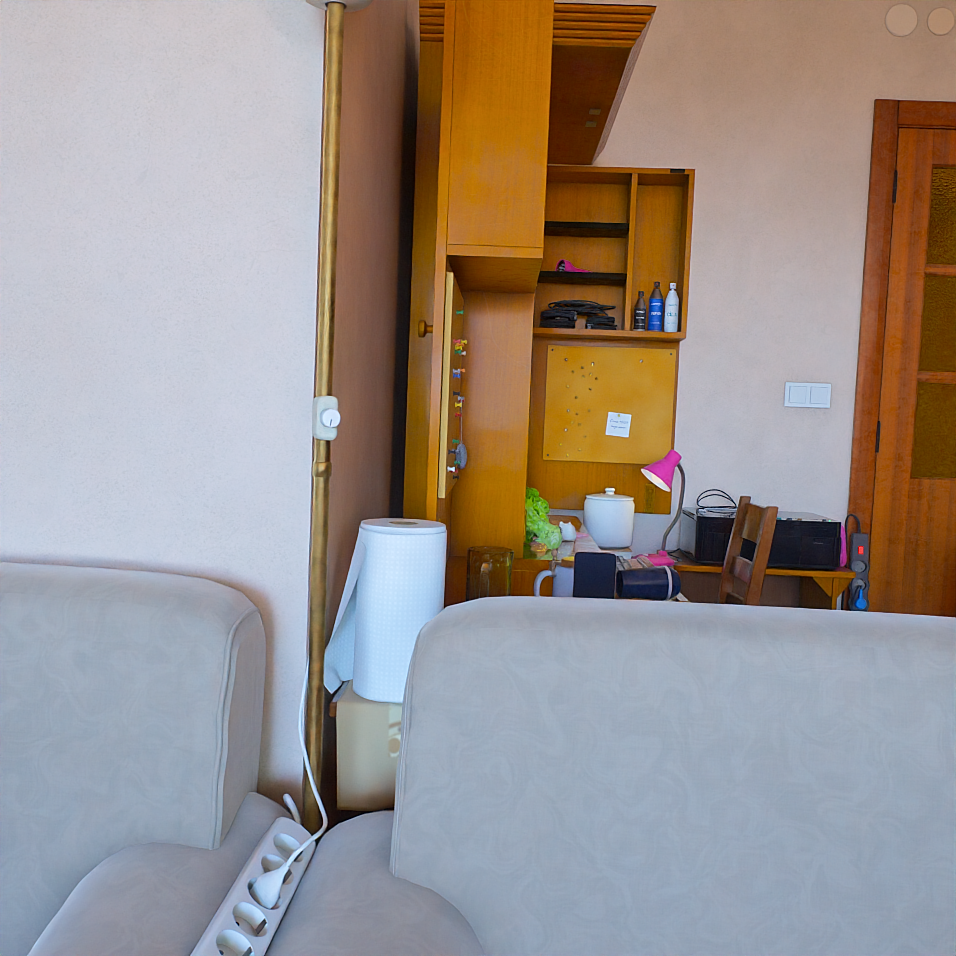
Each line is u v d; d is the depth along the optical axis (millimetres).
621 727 1010
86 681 1083
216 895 989
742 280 3368
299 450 1293
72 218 1280
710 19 3313
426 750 1030
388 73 1889
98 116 1271
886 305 3366
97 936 910
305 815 1166
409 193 2355
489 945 995
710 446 3409
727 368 3389
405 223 2296
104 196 1277
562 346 3341
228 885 1011
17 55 1268
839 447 3398
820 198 3344
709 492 3419
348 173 1485
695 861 992
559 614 1062
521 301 2157
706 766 995
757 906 983
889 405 3386
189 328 1286
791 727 990
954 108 3300
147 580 1147
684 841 994
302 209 1272
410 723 1044
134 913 938
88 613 1098
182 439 1296
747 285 3369
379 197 1836
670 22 3317
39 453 1302
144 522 1305
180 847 1052
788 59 3316
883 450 3397
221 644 1094
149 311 1286
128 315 1287
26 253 1285
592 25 2113
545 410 3359
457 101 1655
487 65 1649
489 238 1668
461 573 2226
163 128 1270
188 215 1276
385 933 932
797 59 3315
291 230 1275
